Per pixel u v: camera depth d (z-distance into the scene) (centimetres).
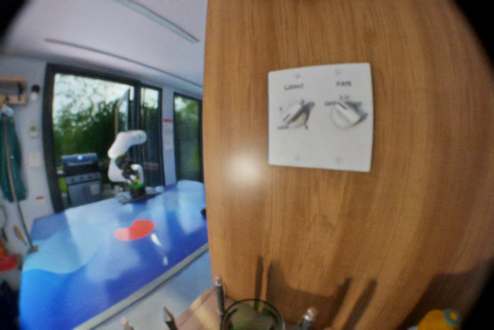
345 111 12.1
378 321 13.4
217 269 27.3
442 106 8.7
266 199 20.2
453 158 8.7
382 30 10.2
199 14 78.0
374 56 11.4
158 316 68.0
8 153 28.3
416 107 10.3
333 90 13.9
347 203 15.3
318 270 17.7
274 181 19.3
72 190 201.0
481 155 6.6
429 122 9.8
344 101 13.6
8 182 52.2
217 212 24.8
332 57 13.7
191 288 93.4
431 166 10.2
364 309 14.6
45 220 60.7
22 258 60.4
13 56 43.1
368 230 14.3
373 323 13.8
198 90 233.7
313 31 13.9
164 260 51.7
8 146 28.1
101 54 95.8
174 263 50.8
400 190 12.2
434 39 7.3
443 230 9.6
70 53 79.7
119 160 93.3
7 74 43.6
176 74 169.1
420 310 10.2
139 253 53.6
